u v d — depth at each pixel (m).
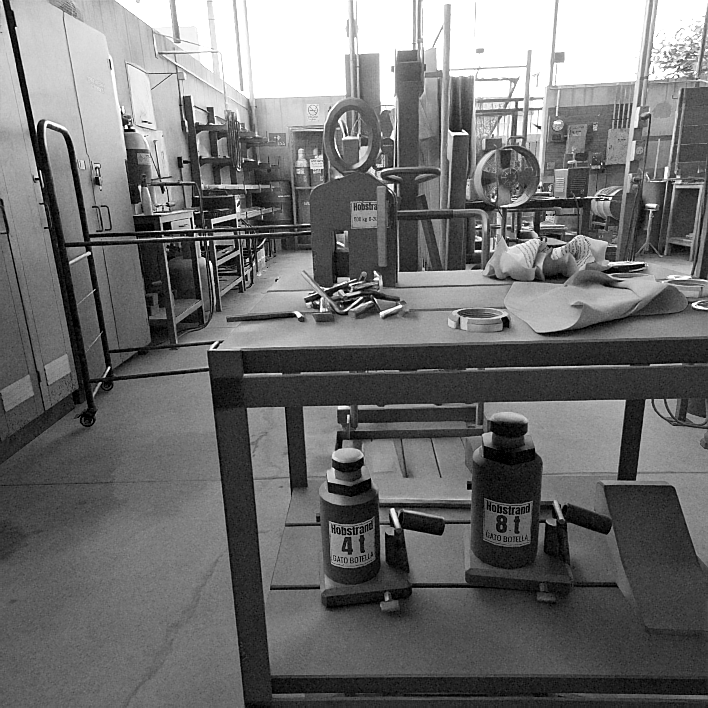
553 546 0.733
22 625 1.386
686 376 0.492
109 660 1.272
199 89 6.417
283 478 2.019
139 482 2.029
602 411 2.504
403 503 0.895
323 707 0.606
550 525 0.726
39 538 1.727
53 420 2.566
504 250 0.831
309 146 9.274
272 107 9.118
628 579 0.687
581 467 2.030
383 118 4.606
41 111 2.490
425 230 2.003
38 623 1.390
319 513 0.702
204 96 6.607
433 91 3.933
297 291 0.763
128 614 1.404
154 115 5.024
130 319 3.322
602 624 0.660
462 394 0.501
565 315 0.563
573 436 2.272
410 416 2.162
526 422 0.690
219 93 7.295
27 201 2.358
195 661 1.258
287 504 1.854
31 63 2.433
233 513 0.541
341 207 0.739
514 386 0.498
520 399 0.501
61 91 2.658
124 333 3.237
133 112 4.564
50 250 2.512
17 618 1.410
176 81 5.643
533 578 0.703
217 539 1.684
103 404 2.786
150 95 4.928
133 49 4.623
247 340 0.526
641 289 0.570
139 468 2.131
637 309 0.550
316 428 2.424
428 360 0.499
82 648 1.308
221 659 1.260
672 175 6.935
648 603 0.663
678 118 6.753
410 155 1.936
